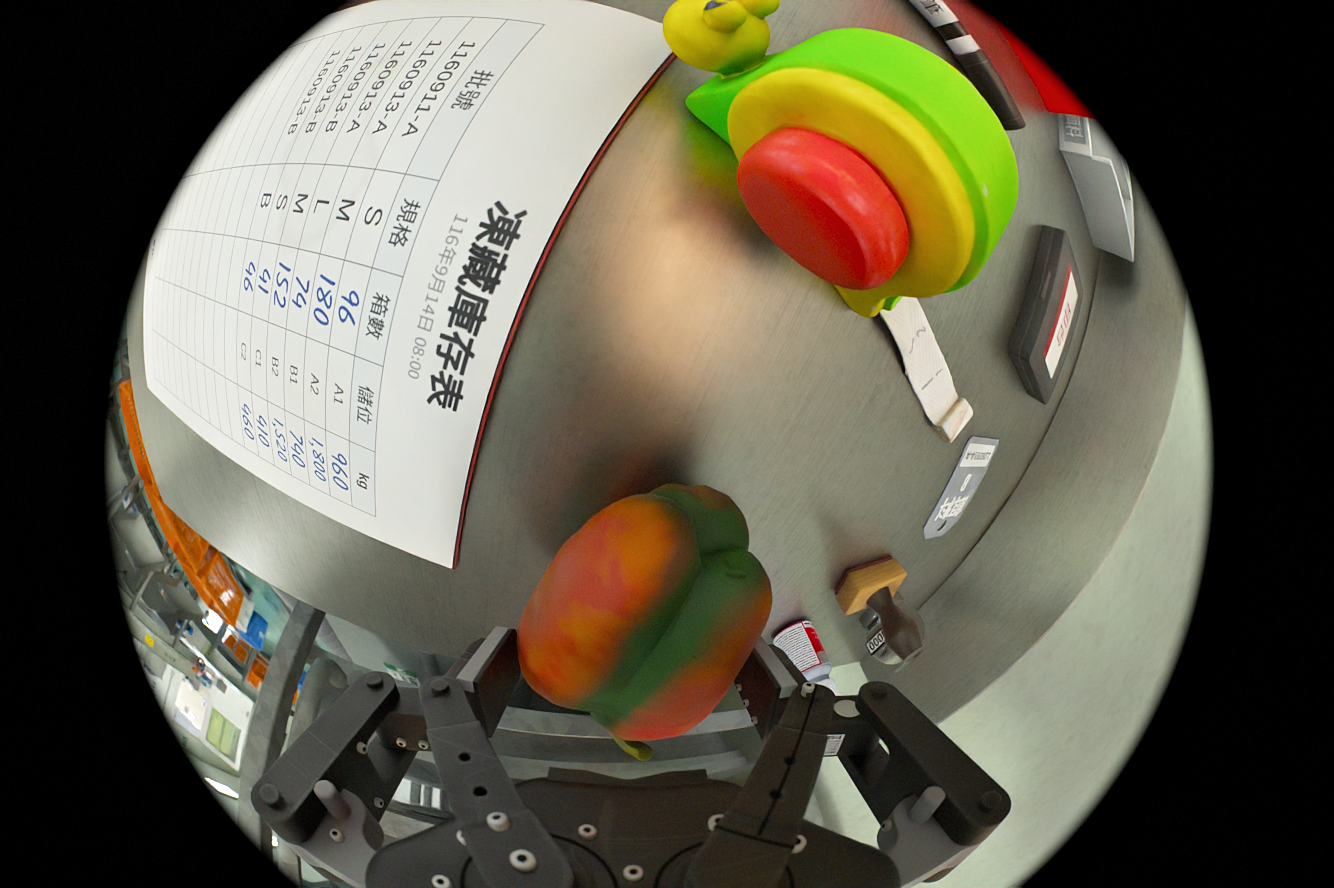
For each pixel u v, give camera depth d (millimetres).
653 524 77
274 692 119
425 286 72
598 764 273
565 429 109
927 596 253
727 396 111
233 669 878
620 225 78
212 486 79
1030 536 169
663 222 80
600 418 109
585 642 75
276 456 83
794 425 121
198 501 77
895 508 161
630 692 81
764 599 83
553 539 133
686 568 75
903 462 143
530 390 100
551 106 52
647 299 91
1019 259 87
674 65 51
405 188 55
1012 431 153
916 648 133
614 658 76
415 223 62
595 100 53
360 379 80
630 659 77
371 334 74
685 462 123
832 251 54
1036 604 144
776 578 171
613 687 79
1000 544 198
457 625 158
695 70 52
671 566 74
